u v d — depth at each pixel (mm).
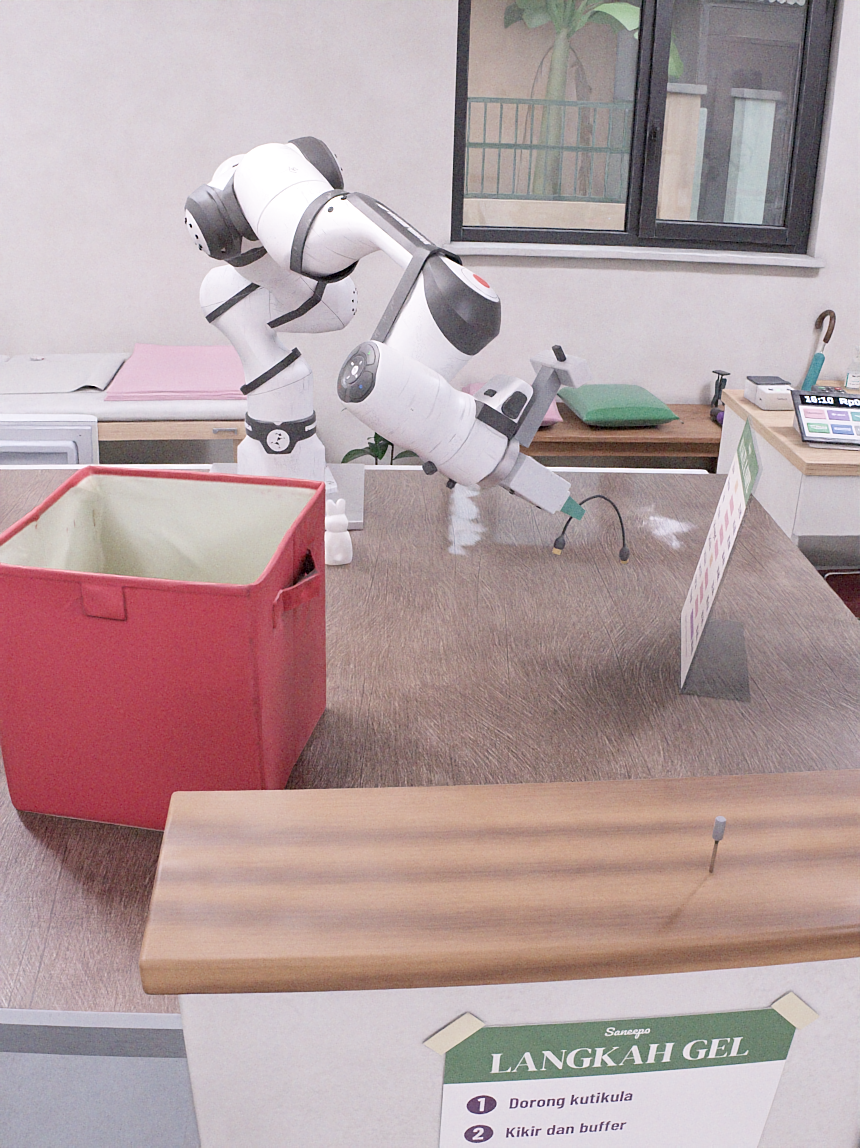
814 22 3714
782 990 609
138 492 1206
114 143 3647
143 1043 887
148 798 1050
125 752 1029
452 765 1194
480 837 640
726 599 1589
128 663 984
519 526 1814
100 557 1245
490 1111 628
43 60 3500
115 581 948
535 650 1434
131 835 1063
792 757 1222
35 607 974
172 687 988
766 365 4215
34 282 3824
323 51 3585
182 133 3657
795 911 585
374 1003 582
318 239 1238
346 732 1246
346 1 3520
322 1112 618
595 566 1679
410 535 1766
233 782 1026
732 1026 616
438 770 1184
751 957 573
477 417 1143
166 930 559
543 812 663
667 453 3897
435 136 3743
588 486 1997
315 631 1195
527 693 1335
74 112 3587
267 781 1038
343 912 578
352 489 1901
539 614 1527
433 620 1501
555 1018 600
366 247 1249
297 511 1190
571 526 1821
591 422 3829
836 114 3816
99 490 1211
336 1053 596
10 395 3337
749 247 4083
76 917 954
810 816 663
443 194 3833
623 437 3828
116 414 3258
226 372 3559
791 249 4099
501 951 556
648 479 2042
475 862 619
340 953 550
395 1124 628
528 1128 639
